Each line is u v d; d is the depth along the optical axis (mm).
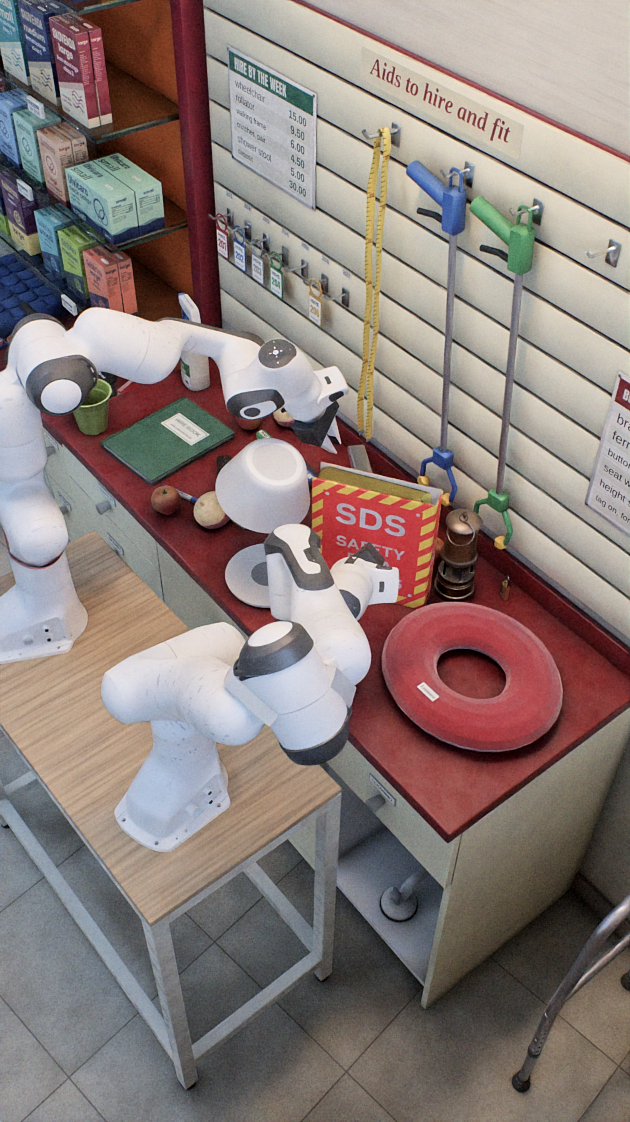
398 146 2058
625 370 1856
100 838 1963
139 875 1914
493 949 2683
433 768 2068
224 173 2597
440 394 2305
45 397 1806
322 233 2386
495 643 2212
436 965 2432
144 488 2606
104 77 2470
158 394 2866
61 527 2012
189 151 2606
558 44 1695
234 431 2732
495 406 2177
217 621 2496
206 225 2759
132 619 2331
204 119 2572
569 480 2098
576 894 2812
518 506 2262
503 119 1823
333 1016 2587
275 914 2764
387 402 2478
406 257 2191
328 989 2632
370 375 2400
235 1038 2547
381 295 2316
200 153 2620
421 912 2651
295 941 2716
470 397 2233
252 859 1975
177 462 2644
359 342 2460
